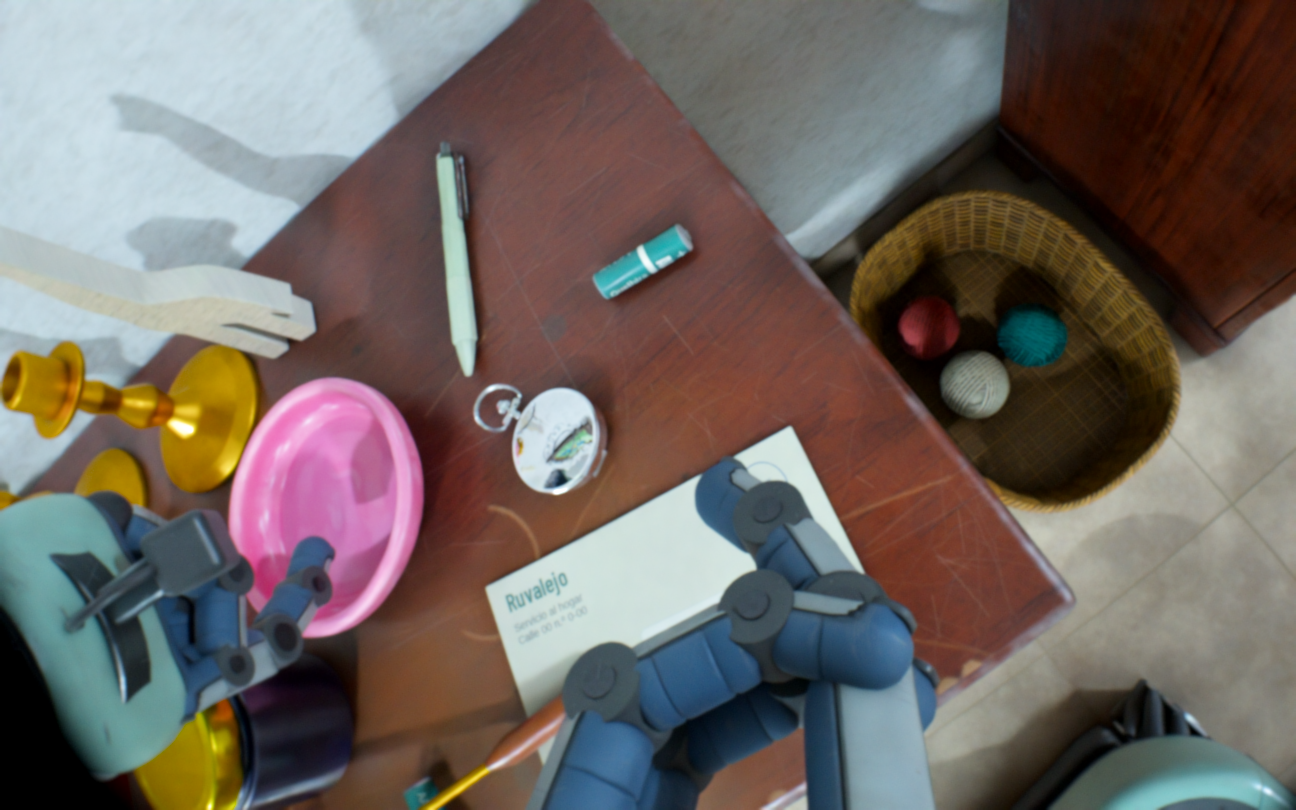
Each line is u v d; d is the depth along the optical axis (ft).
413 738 0.980
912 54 2.441
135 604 0.556
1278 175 1.741
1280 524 2.574
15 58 0.921
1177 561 2.670
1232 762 1.806
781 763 0.818
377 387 1.205
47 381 0.995
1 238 0.840
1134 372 2.799
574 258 1.152
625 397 1.043
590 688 0.427
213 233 1.394
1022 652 2.760
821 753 0.375
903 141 2.928
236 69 1.176
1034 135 2.942
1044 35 2.342
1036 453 2.982
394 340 1.225
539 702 0.933
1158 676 2.559
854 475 0.901
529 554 1.014
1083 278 2.863
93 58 1.007
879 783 0.348
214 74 1.158
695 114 2.017
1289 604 2.469
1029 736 2.646
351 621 0.969
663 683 0.420
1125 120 2.252
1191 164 2.078
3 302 1.185
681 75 1.860
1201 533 2.671
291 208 1.469
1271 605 2.493
